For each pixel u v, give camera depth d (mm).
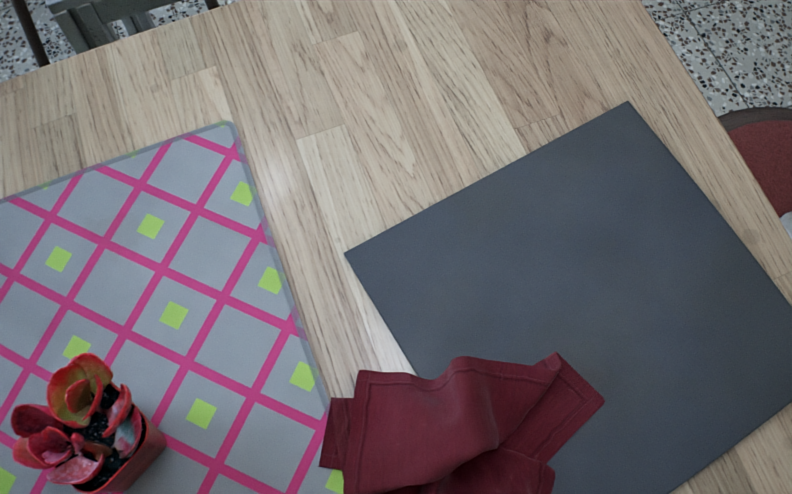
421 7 641
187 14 1577
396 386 498
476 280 535
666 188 564
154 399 501
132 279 537
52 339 518
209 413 498
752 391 500
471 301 528
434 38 627
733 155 581
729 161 578
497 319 523
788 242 550
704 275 535
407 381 499
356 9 640
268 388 505
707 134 589
